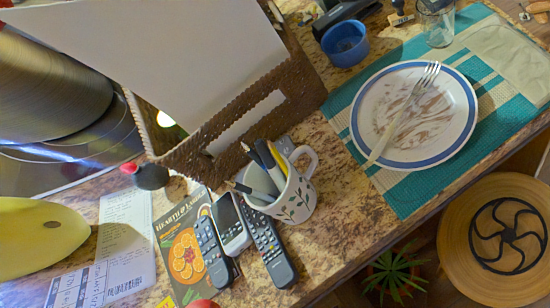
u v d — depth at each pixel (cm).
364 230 50.8
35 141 59.7
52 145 60.1
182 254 50.3
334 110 57.8
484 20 62.8
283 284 46.4
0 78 53.7
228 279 46.6
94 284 49.9
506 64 58.5
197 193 54.3
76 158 58.8
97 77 63.2
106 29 35.0
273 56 47.7
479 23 62.6
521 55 58.9
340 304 101.7
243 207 50.7
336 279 51.4
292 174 44.1
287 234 51.2
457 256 78.6
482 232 80.3
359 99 55.9
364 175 53.7
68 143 60.2
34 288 50.5
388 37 63.2
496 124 54.9
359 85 59.2
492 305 74.9
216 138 46.1
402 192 52.0
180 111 43.3
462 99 55.1
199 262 49.7
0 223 44.1
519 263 77.3
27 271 47.3
